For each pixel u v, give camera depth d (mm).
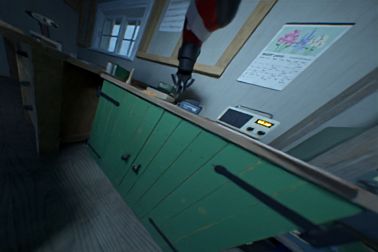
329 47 380
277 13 438
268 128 344
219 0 179
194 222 263
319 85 402
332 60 380
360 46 347
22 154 492
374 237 377
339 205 136
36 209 348
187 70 343
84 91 511
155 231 353
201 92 647
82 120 608
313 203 148
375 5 326
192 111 352
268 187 174
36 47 282
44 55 321
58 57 323
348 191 125
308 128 387
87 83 497
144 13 795
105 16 1162
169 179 290
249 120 378
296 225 161
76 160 579
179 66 340
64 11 1232
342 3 356
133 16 970
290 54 429
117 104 377
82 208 399
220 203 221
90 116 628
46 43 632
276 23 443
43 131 460
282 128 472
